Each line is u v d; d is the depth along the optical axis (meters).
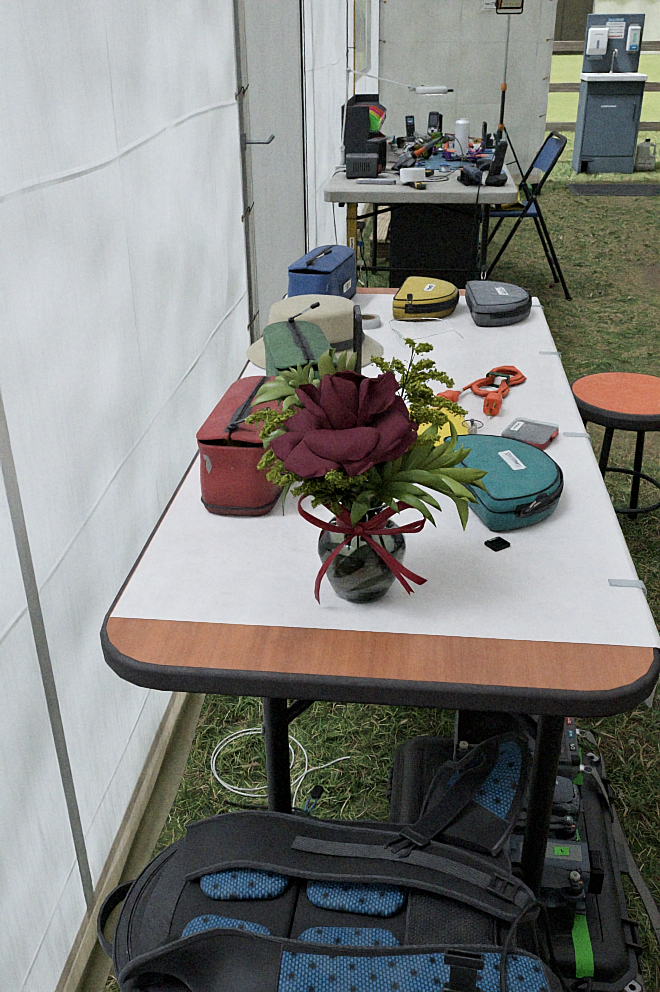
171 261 1.715
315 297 1.794
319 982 0.816
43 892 1.226
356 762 1.828
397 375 1.692
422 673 0.921
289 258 3.170
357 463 0.909
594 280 5.155
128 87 1.439
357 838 0.971
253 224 2.497
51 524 1.201
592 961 1.248
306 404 0.921
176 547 1.147
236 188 2.258
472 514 1.215
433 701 0.912
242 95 2.245
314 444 0.915
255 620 1.005
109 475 1.418
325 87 3.982
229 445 1.197
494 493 1.159
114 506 1.448
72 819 1.317
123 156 1.421
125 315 1.458
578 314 4.524
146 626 0.998
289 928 0.911
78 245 1.251
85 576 1.334
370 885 0.933
